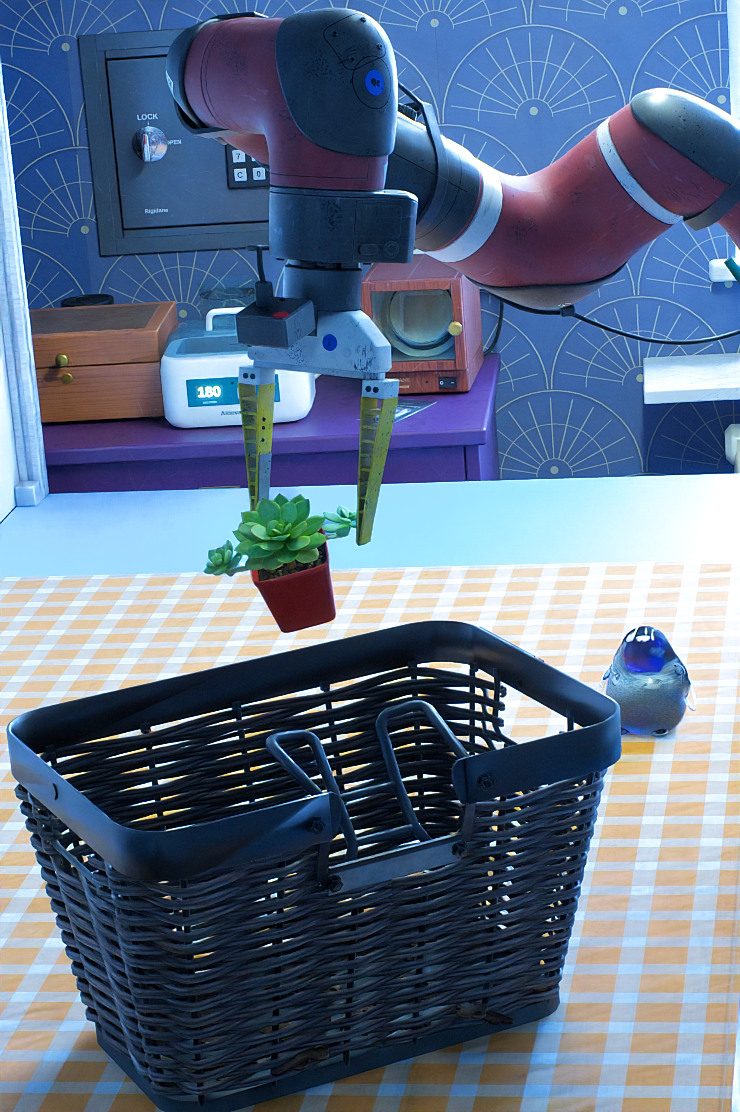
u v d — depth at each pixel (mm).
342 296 2058
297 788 2284
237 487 3790
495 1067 2116
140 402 3884
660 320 4121
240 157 4082
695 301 4108
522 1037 2159
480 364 4018
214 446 3762
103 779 2216
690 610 3092
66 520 3620
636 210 2341
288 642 3091
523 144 4062
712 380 3977
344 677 2301
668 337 4127
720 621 3050
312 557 2081
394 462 3761
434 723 2065
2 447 3650
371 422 2080
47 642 3153
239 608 3218
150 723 2233
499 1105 2060
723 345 4123
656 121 2318
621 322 4126
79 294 4185
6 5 4067
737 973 2236
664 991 2216
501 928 2298
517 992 2163
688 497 3510
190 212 4125
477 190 2305
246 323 2012
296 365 2094
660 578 3207
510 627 3083
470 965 2253
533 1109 2050
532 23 4009
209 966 2265
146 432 3834
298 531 2080
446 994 2127
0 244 3626
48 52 4082
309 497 3638
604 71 4021
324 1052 2085
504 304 4134
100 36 4064
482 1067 2118
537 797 2064
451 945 2108
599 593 3172
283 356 2087
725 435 4029
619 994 2216
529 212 2353
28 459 3715
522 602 3162
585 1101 2056
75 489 3812
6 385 3674
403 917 2072
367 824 2317
